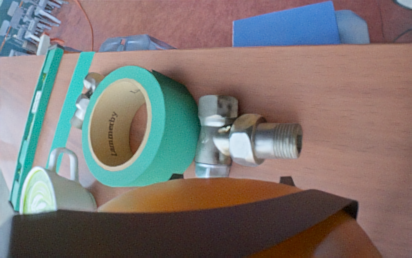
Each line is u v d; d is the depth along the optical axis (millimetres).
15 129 502
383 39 716
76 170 230
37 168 212
